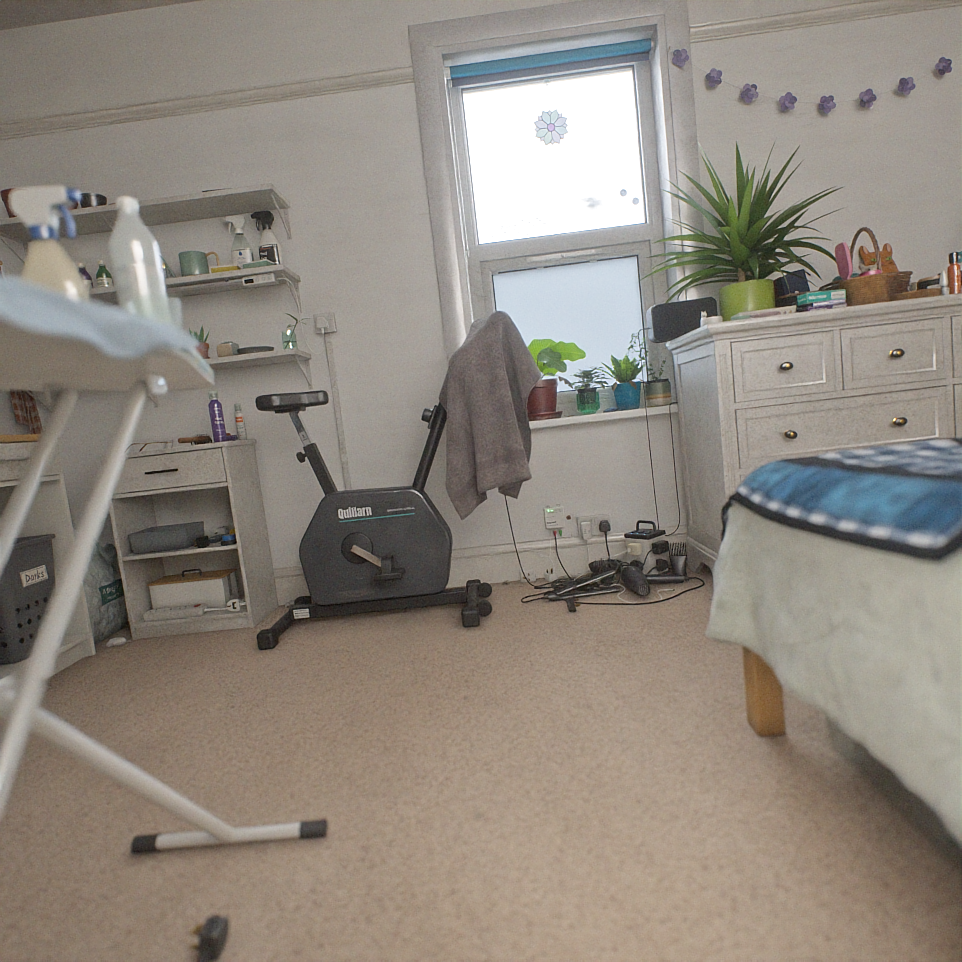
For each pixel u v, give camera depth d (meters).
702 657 1.726
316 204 2.633
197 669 2.098
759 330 2.082
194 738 1.590
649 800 1.132
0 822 1.306
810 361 2.094
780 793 1.109
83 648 2.381
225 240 2.661
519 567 2.753
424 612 2.450
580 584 2.402
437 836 1.100
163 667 2.158
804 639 0.947
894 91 2.514
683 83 2.517
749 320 2.059
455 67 2.581
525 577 2.548
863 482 0.875
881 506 0.794
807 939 0.811
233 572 2.741
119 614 2.668
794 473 1.070
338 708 1.668
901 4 2.461
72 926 0.985
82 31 2.588
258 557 2.635
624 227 2.727
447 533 2.342
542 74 2.612
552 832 1.076
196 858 1.116
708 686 1.549
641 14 2.495
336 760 1.400
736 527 1.209
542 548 2.738
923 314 2.061
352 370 2.703
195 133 2.618
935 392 2.091
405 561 2.355
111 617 2.600
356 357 2.697
